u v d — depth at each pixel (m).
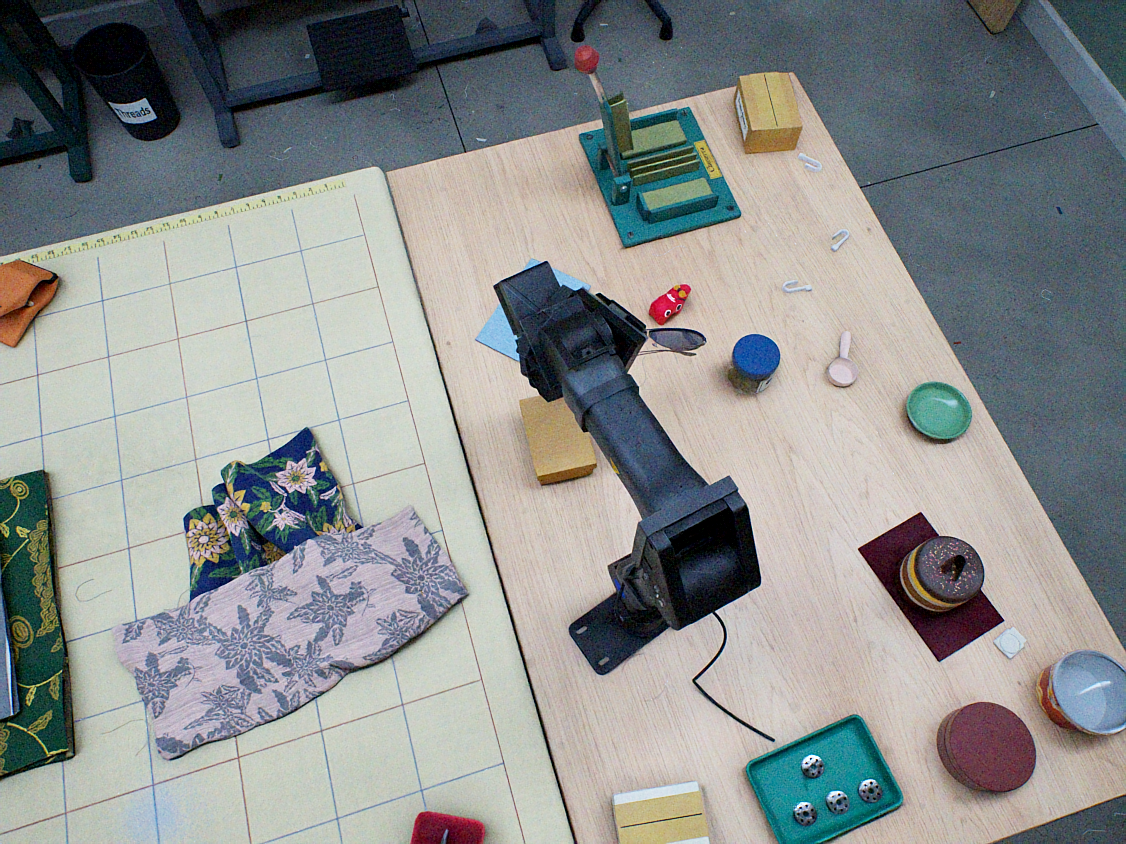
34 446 1.199
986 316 2.290
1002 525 1.160
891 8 2.764
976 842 1.003
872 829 1.010
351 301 1.293
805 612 1.114
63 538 1.144
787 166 1.416
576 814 1.019
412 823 0.998
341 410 1.218
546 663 1.091
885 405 1.236
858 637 1.101
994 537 1.154
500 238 1.362
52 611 1.089
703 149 1.417
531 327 0.856
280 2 2.800
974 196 2.453
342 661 1.050
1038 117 2.571
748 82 1.419
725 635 1.051
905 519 1.165
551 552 1.150
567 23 2.751
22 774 1.024
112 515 1.156
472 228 1.371
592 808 1.021
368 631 1.065
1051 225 2.409
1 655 1.052
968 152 2.519
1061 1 2.584
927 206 2.441
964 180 2.477
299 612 1.080
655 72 2.661
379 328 1.273
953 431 1.206
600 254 1.348
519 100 2.618
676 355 1.272
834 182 1.402
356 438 1.200
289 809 1.006
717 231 1.364
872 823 1.012
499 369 1.265
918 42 2.702
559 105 2.609
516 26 2.629
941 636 1.098
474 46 2.608
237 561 1.091
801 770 1.033
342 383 1.236
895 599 1.118
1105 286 2.325
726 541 0.764
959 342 2.256
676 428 1.224
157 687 1.054
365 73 2.513
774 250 1.348
